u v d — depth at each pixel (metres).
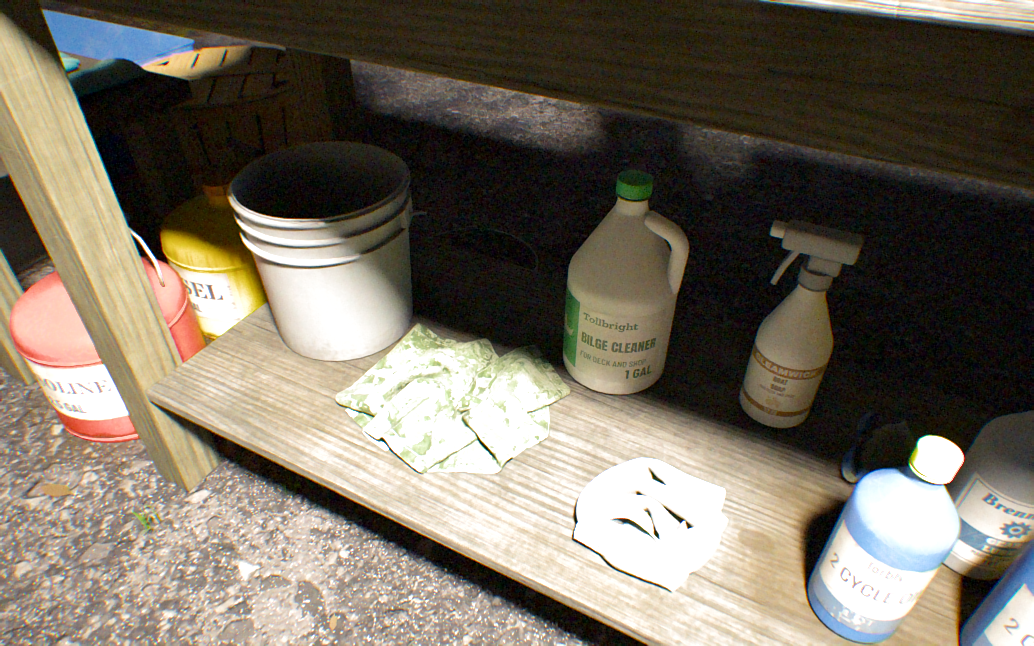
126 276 0.869
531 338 1.030
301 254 0.863
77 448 1.151
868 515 0.590
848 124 0.353
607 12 0.380
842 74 0.342
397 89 2.453
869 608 0.629
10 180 1.464
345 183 1.041
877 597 0.617
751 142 2.099
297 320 0.946
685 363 0.986
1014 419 0.649
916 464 0.559
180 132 1.558
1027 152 0.323
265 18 0.500
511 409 0.866
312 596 0.944
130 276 0.874
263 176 0.974
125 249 0.856
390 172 0.994
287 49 1.073
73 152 0.764
